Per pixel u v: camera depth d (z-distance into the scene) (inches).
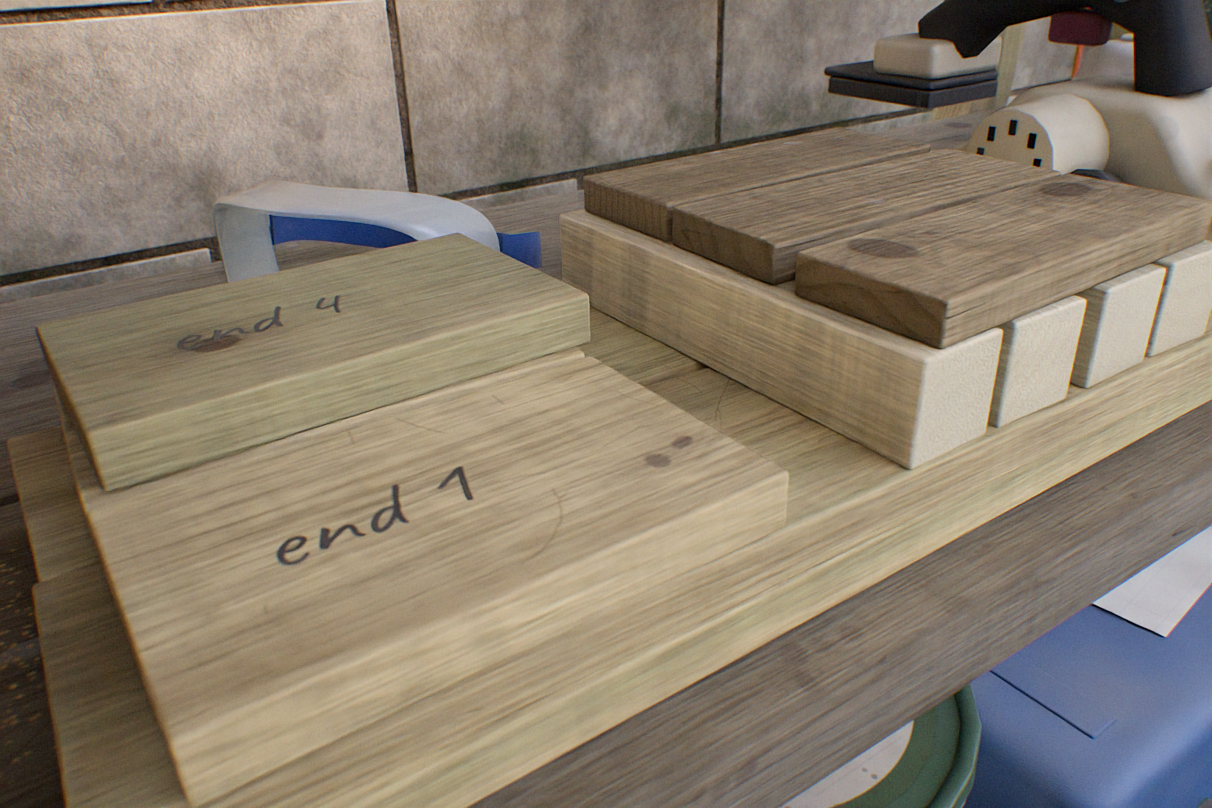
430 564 8.79
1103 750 18.16
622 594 9.25
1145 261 13.20
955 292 10.86
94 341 11.92
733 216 13.86
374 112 39.91
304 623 8.09
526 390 12.00
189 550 9.10
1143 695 19.39
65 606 9.57
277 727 7.44
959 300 10.77
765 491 9.97
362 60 38.85
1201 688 19.52
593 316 16.16
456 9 40.28
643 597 9.50
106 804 7.37
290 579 8.65
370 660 7.74
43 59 32.79
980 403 11.74
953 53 24.18
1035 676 19.87
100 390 10.63
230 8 35.55
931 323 10.91
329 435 11.40
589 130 46.14
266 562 8.89
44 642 9.10
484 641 8.40
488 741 8.85
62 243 35.18
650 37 46.15
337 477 10.23
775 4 49.66
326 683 7.57
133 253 36.78
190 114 36.00
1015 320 11.67
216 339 11.84
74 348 11.74
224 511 9.70
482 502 9.71
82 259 35.75
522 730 9.05
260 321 12.34
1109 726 18.69
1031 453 12.78
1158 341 13.94
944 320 10.77
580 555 8.85
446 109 41.66
